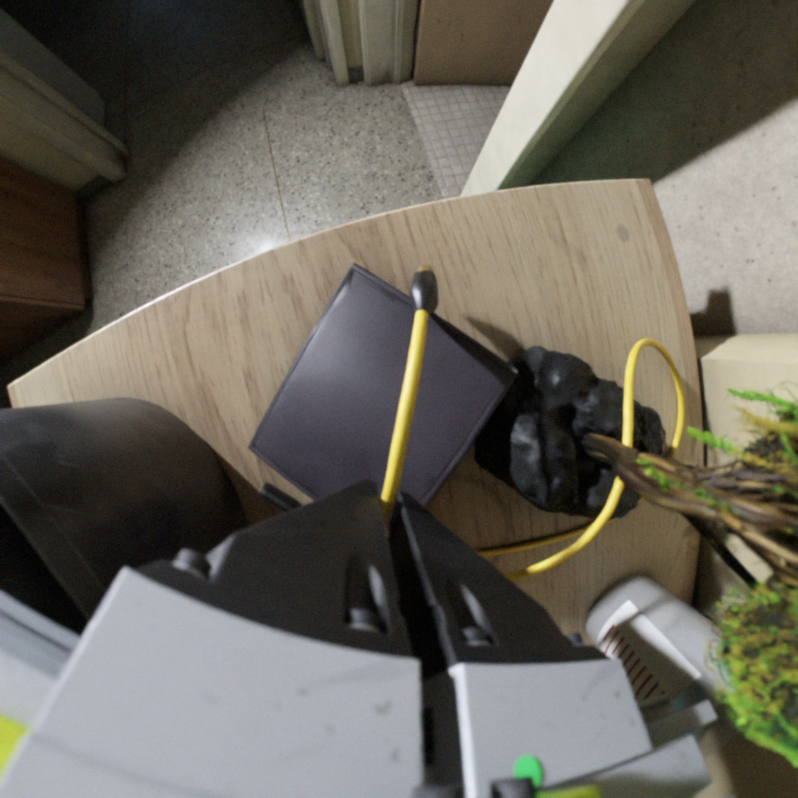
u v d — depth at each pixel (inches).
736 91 4.32
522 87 8.31
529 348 5.68
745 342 6.19
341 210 37.33
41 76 19.53
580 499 4.47
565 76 6.35
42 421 2.84
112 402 4.67
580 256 5.87
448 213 5.65
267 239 37.09
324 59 34.32
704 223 7.13
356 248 5.63
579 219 5.79
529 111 8.68
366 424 5.04
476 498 6.22
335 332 5.32
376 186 37.25
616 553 6.65
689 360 6.27
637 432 4.65
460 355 4.99
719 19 3.64
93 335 5.39
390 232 5.63
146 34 30.58
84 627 4.31
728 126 5.00
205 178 35.40
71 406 3.71
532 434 4.71
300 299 5.66
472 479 6.18
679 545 6.82
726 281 7.09
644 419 5.38
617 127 8.68
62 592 4.44
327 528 2.61
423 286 4.53
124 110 32.45
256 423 5.83
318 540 2.39
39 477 2.18
